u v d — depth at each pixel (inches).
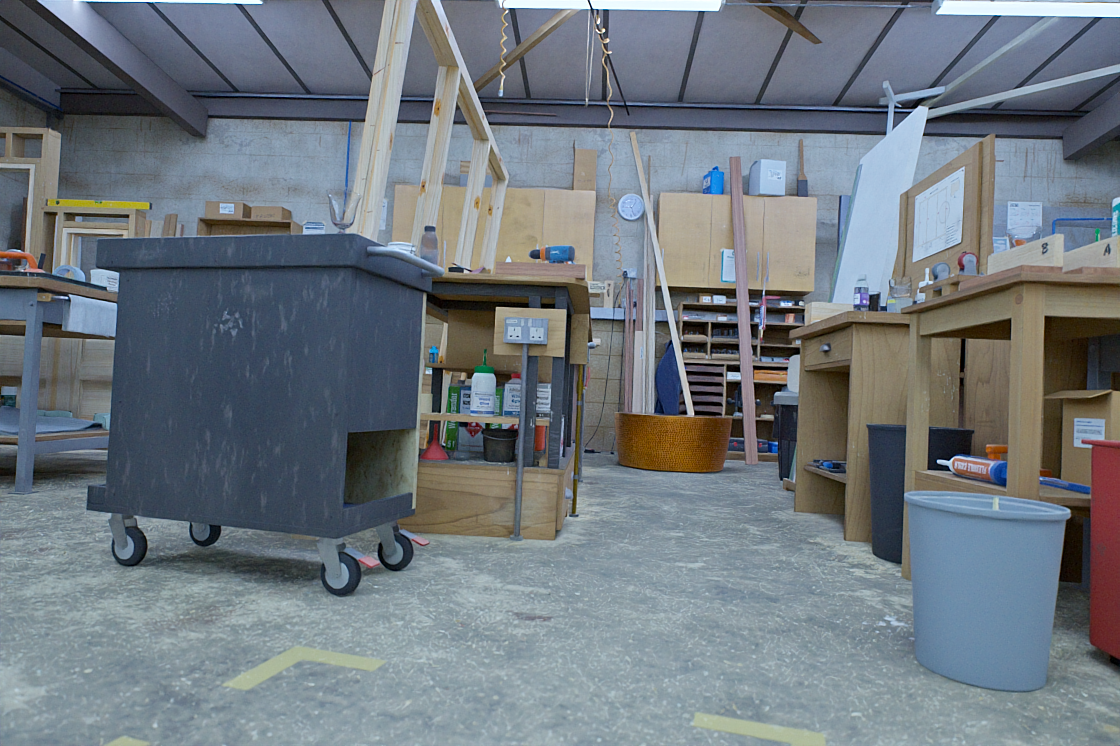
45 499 105.05
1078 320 74.99
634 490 147.82
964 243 106.38
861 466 101.81
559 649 52.62
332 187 265.31
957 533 49.61
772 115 256.80
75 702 40.49
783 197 243.36
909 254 125.37
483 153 167.64
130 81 225.56
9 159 204.07
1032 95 242.48
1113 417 62.97
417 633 54.47
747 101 256.39
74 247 205.11
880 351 102.12
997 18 201.71
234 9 216.62
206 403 65.80
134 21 225.72
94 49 207.51
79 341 155.36
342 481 61.90
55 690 41.90
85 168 270.93
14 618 53.79
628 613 62.31
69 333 126.26
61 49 244.81
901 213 128.10
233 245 65.07
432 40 120.87
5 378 156.72
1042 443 79.20
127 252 68.47
